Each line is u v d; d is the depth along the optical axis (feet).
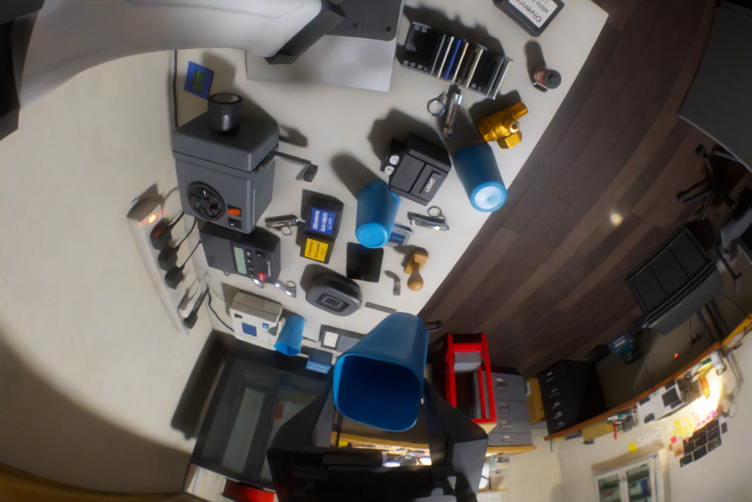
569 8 0.814
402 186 1.285
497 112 1.124
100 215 0.967
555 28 0.889
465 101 1.171
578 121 3.355
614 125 3.270
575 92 3.098
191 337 2.368
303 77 1.104
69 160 0.682
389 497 0.331
